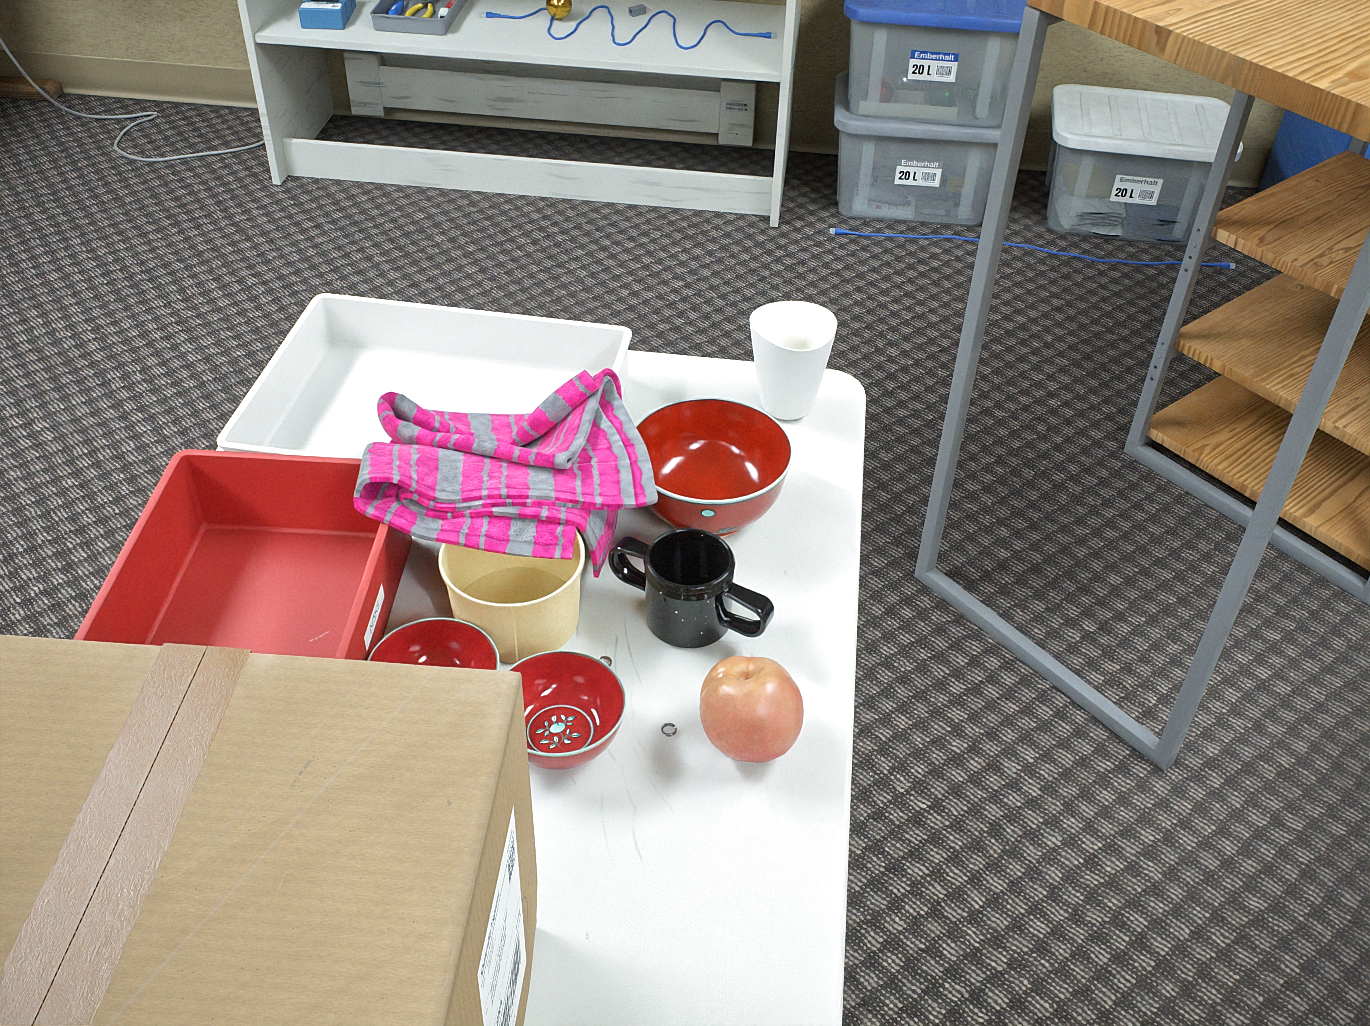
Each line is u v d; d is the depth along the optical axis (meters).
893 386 2.614
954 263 2.968
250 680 0.721
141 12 3.354
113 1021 0.574
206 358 2.631
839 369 2.653
